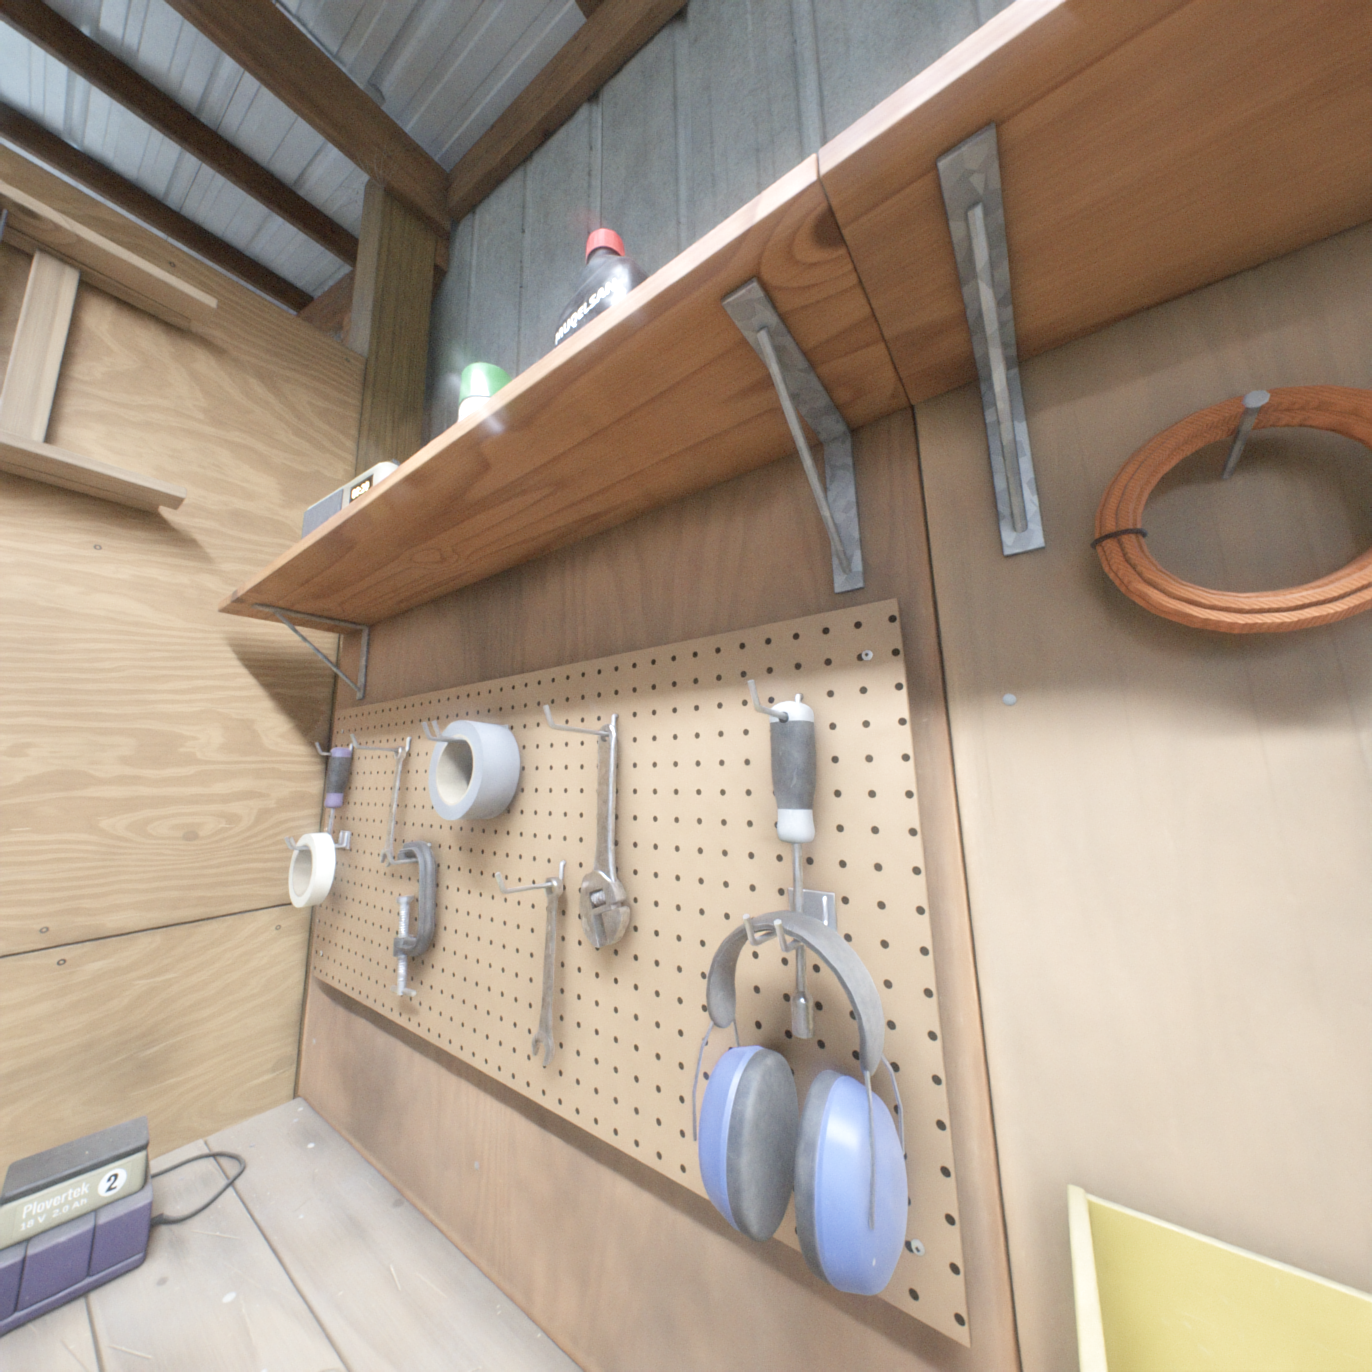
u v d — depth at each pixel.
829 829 0.384
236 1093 0.879
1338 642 0.263
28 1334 0.522
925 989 0.333
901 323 0.332
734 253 0.285
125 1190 0.601
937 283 0.305
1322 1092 0.248
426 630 0.842
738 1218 0.302
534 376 0.378
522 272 1.202
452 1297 0.550
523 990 0.561
